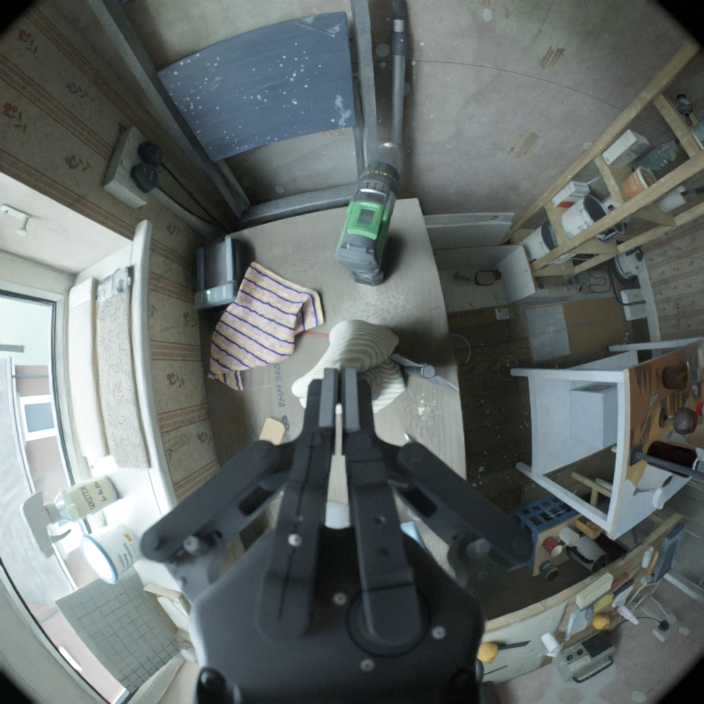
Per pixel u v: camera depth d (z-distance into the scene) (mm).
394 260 503
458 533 74
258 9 177
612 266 1171
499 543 57
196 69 225
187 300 504
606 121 341
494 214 990
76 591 180
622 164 421
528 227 1135
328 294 509
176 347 451
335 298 508
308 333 500
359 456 83
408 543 61
